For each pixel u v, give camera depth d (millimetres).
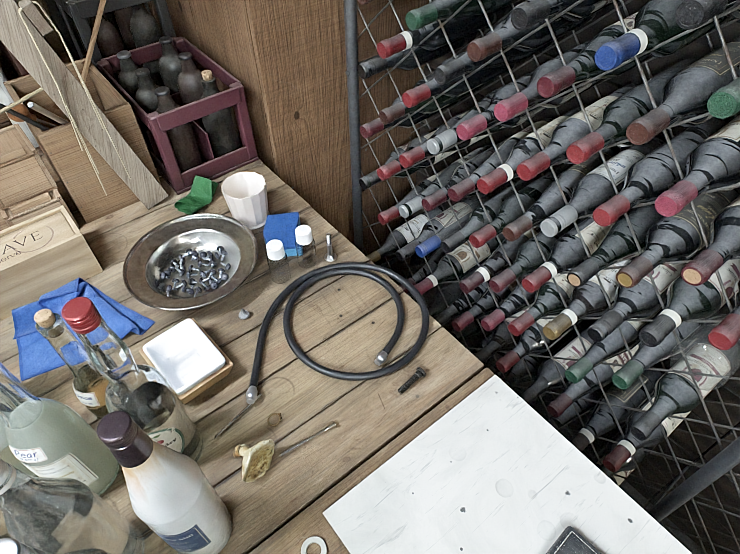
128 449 451
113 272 979
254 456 700
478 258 1340
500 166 921
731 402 1082
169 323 897
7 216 955
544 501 687
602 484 701
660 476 1368
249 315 907
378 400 795
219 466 730
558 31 834
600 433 1108
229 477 719
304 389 809
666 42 633
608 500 687
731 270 809
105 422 443
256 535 669
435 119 1401
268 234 1003
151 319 904
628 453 1006
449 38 992
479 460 725
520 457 727
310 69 1149
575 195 862
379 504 687
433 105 1082
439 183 1130
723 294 728
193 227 1000
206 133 1090
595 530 662
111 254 1010
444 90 991
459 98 1126
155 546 662
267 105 1134
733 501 1208
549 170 1172
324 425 768
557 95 792
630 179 777
